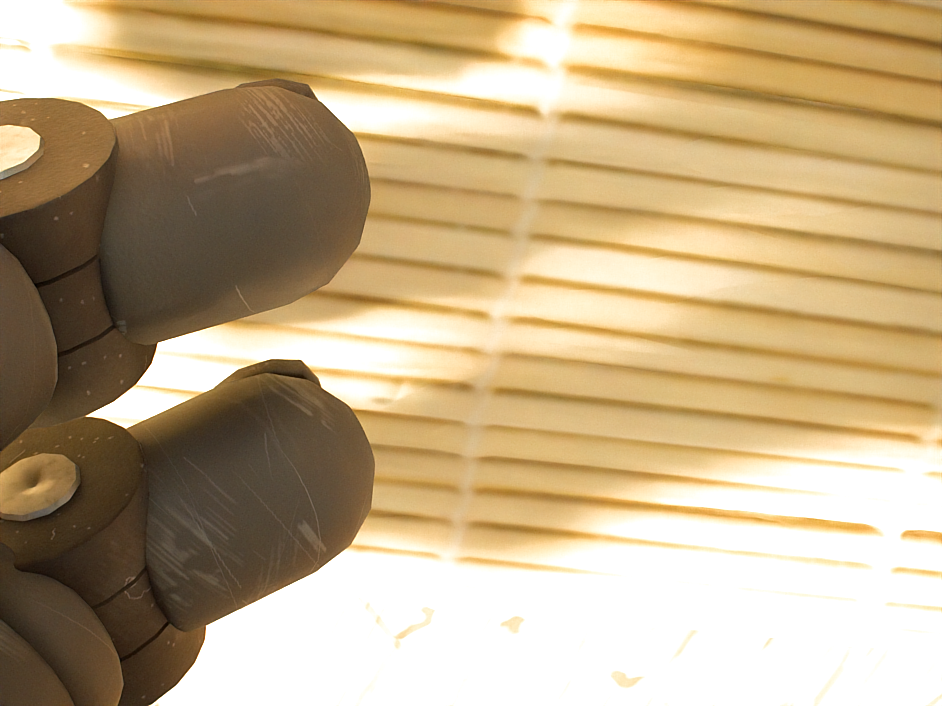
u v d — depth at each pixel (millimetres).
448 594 213
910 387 198
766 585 212
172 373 197
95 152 140
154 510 151
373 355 197
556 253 191
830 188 186
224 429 155
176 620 155
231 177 143
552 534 210
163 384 199
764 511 208
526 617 227
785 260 191
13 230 135
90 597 148
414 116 182
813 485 206
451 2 177
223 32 179
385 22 178
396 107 182
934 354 195
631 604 215
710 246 191
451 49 181
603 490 207
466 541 208
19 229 135
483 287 192
